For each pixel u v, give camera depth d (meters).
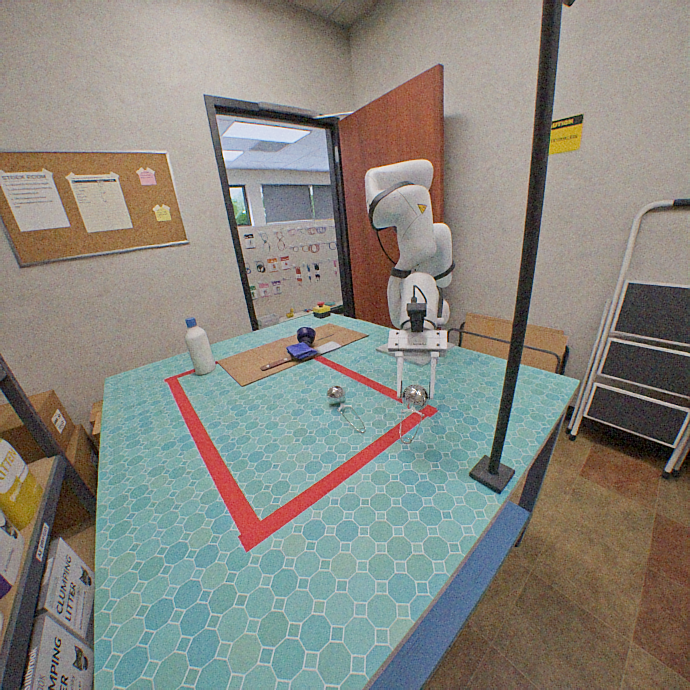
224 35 1.436
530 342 1.648
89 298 1.402
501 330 1.777
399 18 1.586
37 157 1.120
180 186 1.535
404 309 0.576
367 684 0.256
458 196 1.743
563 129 1.217
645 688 0.620
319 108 1.922
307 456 0.570
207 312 1.834
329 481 0.505
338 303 4.282
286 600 0.330
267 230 3.396
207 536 0.416
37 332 1.292
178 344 1.766
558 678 0.668
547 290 1.530
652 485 1.164
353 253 2.343
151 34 1.242
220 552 0.392
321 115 1.936
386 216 0.612
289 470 0.538
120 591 0.343
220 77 1.491
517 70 1.263
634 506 1.089
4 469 0.679
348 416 0.685
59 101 1.116
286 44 1.653
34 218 1.171
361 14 1.735
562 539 1.015
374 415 0.679
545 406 0.642
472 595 0.711
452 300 2.046
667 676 0.631
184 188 1.551
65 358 1.394
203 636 0.296
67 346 1.388
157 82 1.321
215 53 1.438
